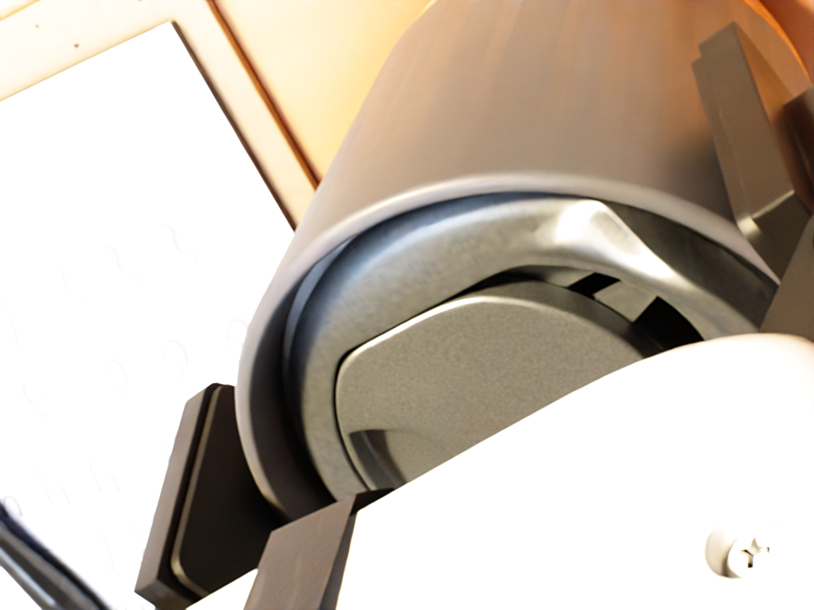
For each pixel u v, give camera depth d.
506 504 0.094
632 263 0.136
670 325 0.234
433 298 0.154
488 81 0.158
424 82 0.168
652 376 0.092
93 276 0.288
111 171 0.270
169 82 0.254
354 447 0.171
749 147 0.123
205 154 0.263
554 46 0.163
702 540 0.078
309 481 0.179
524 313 0.152
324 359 0.163
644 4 0.177
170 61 0.251
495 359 0.157
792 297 0.108
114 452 0.322
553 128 0.143
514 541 0.090
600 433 0.091
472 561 0.092
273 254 0.274
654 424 0.088
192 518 0.162
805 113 0.134
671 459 0.085
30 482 0.336
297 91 0.256
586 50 0.162
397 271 0.153
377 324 0.158
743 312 0.135
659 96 0.153
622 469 0.087
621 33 0.167
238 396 0.163
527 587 0.086
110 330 0.297
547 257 0.147
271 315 0.153
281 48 0.251
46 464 0.330
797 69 0.194
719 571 0.078
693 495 0.081
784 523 0.075
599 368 0.155
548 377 0.157
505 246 0.147
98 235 0.281
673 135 0.145
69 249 0.285
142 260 0.283
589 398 0.095
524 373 0.158
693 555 0.078
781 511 0.075
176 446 0.176
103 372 0.306
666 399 0.089
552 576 0.085
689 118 0.150
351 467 0.174
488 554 0.091
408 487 0.104
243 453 0.178
